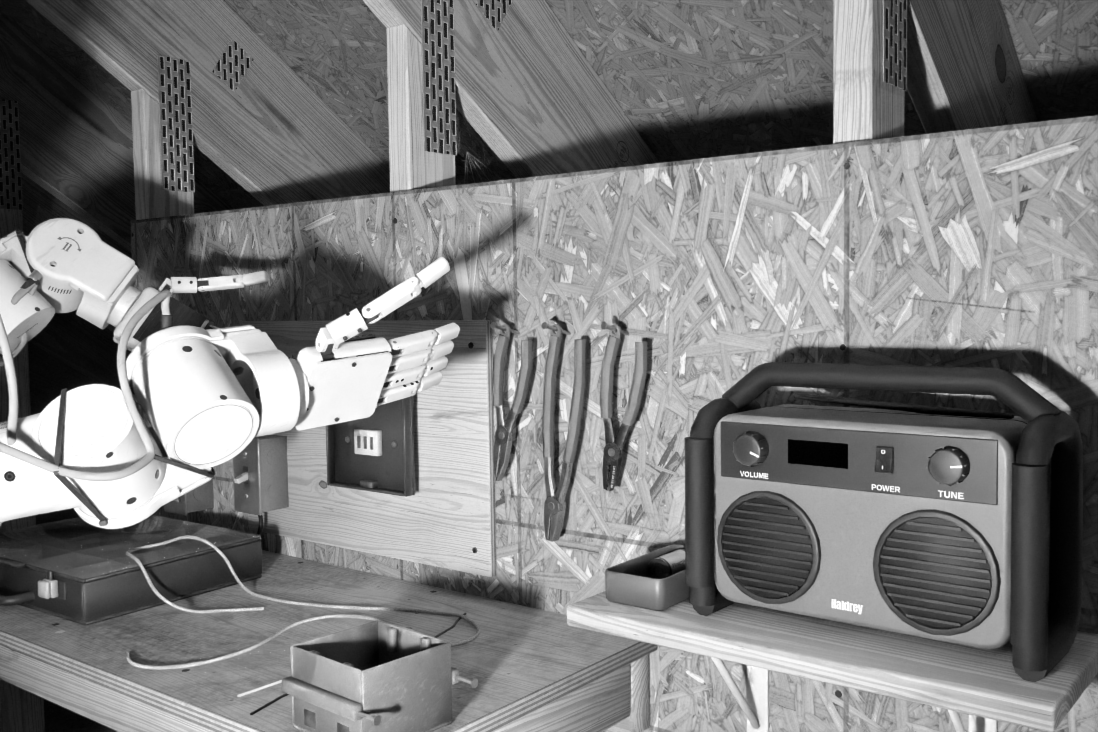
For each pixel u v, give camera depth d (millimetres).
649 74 1636
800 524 868
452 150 1416
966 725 947
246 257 1557
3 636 1187
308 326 1460
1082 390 873
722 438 911
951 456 774
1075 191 868
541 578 1243
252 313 1556
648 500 1144
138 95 1729
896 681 788
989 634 779
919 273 950
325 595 1317
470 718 920
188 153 1787
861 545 838
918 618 807
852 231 987
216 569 1346
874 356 980
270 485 1483
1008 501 767
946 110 1163
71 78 2247
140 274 1734
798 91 1558
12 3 2084
